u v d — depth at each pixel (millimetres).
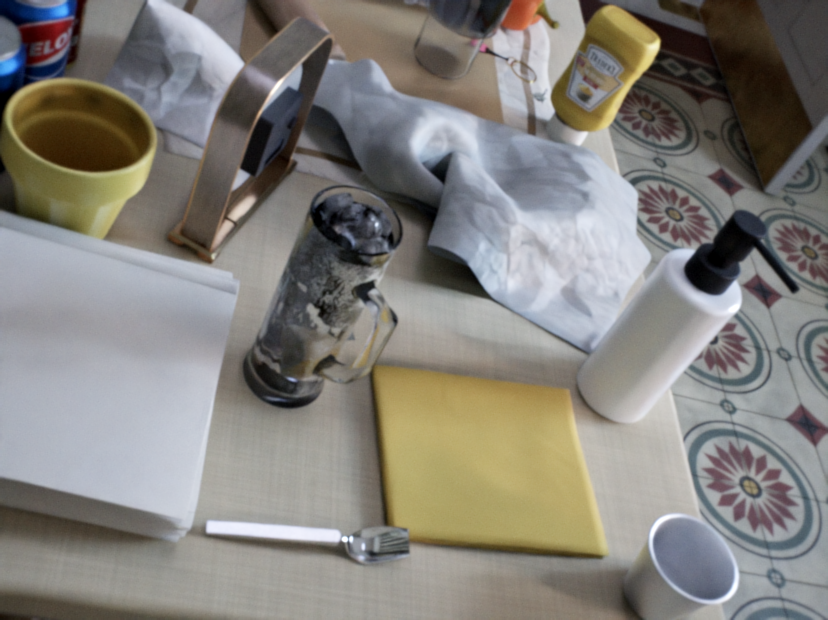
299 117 916
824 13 2810
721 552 771
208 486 718
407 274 924
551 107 1184
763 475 2171
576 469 837
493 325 922
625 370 858
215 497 714
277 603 681
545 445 842
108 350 712
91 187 736
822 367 2482
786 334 2515
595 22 1056
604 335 887
